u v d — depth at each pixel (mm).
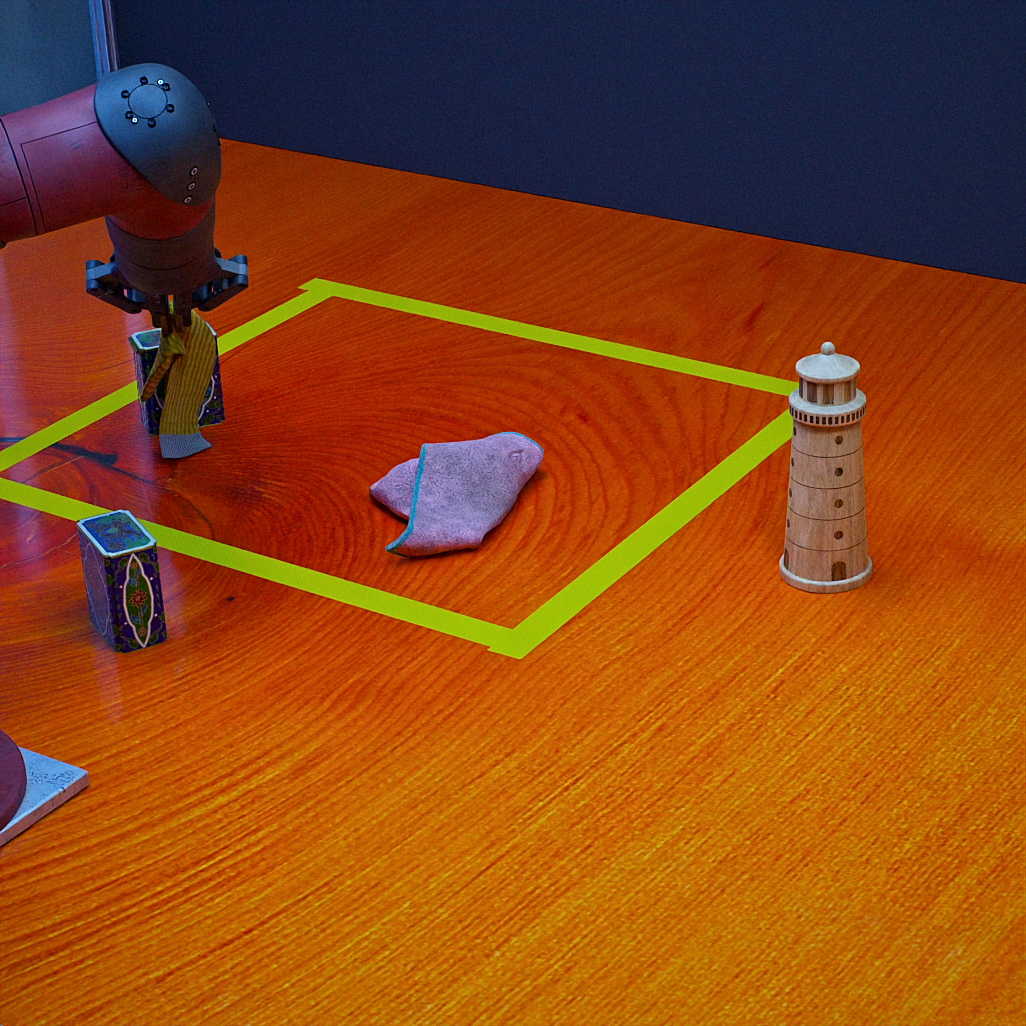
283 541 2009
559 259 2518
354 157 2800
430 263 2524
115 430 2207
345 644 1860
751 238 2546
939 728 1723
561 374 2271
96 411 2244
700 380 2246
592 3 2552
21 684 1829
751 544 1970
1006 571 1914
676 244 2540
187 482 2110
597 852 1612
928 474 2063
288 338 2371
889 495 2033
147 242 1874
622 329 2355
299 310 2430
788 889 1568
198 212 1857
